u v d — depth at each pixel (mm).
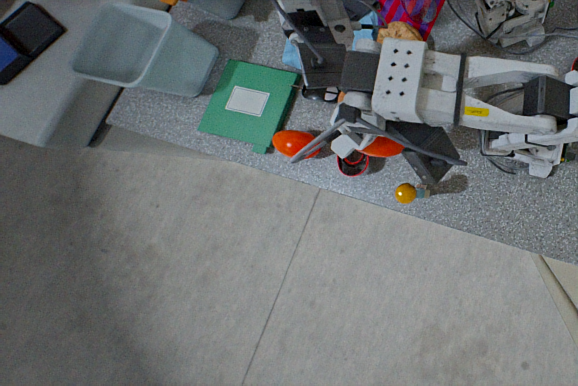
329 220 1295
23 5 491
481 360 1156
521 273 1223
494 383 1137
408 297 1215
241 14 489
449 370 1152
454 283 1222
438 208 409
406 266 1242
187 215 1318
